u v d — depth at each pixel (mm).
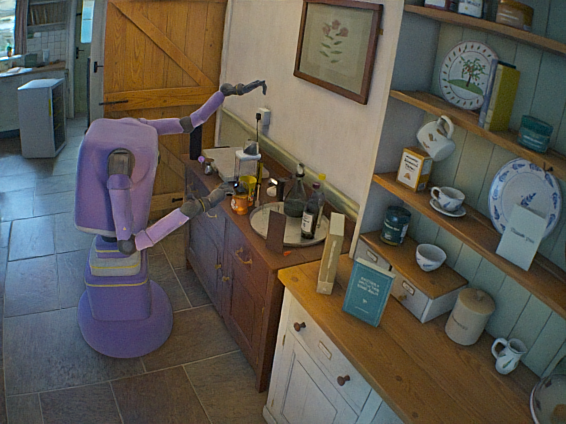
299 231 1798
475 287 1242
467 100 1123
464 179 1236
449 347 1137
